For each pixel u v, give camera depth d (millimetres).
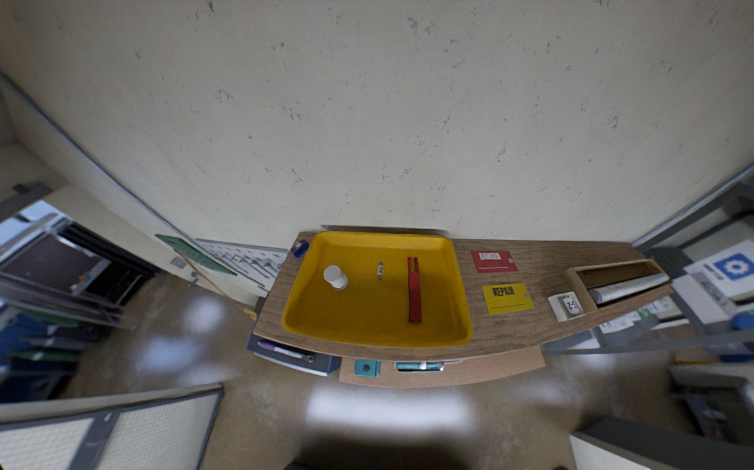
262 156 194
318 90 132
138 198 245
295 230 354
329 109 150
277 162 205
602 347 358
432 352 187
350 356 183
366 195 258
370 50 102
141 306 1182
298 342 190
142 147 135
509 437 693
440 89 128
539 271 270
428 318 221
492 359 704
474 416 888
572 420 623
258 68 103
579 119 113
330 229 342
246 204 283
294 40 89
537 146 157
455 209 272
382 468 628
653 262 208
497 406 914
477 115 144
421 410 980
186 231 419
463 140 172
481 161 192
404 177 226
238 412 775
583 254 292
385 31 89
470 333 172
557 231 299
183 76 84
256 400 900
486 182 218
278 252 428
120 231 377
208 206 289
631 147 108
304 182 238
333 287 251
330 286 259
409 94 136
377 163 209
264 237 394
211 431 573
